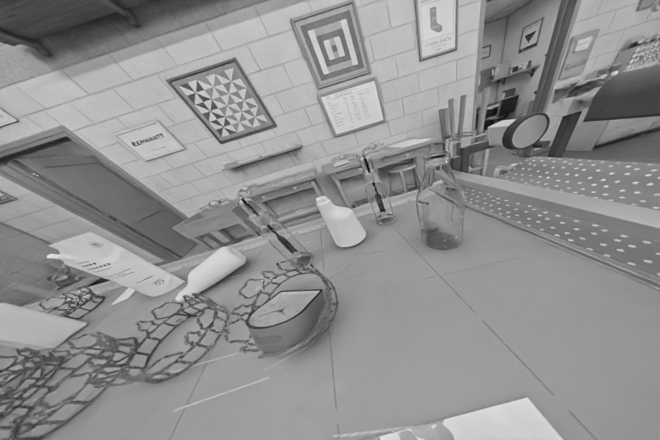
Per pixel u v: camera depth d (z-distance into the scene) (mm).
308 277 423
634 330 196
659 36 1784
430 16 1479
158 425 240
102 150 1687
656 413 150
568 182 465
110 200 2299
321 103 1724
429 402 191
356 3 1375
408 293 313
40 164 1871
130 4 1177
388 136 2046
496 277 295
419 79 1751
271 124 1773
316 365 252
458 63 1721
